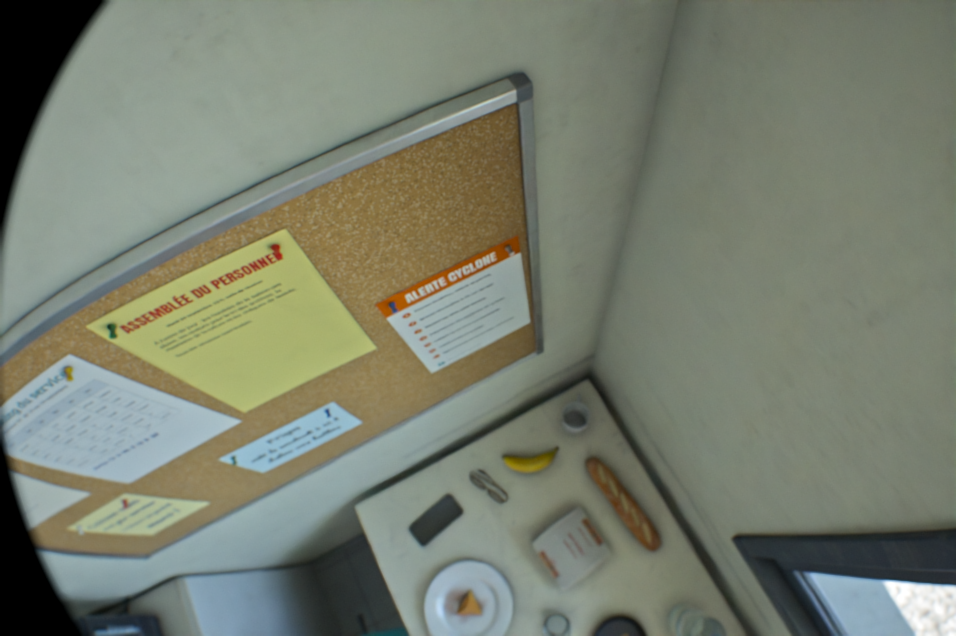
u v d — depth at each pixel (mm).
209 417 623
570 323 1091
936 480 435
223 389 588
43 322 350
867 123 342
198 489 790
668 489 1380
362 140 409
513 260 694
